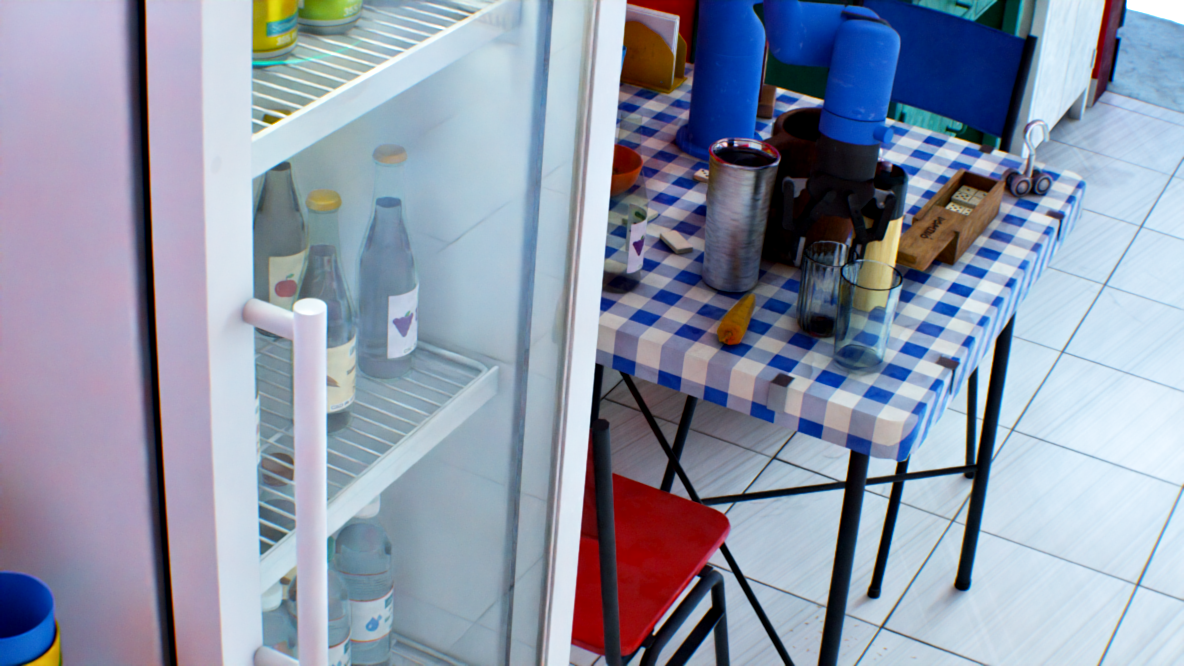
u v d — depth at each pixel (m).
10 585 1.353
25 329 1.327
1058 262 4.132
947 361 2.253
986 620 3.025
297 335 1.244
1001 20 3.912
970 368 2.324
